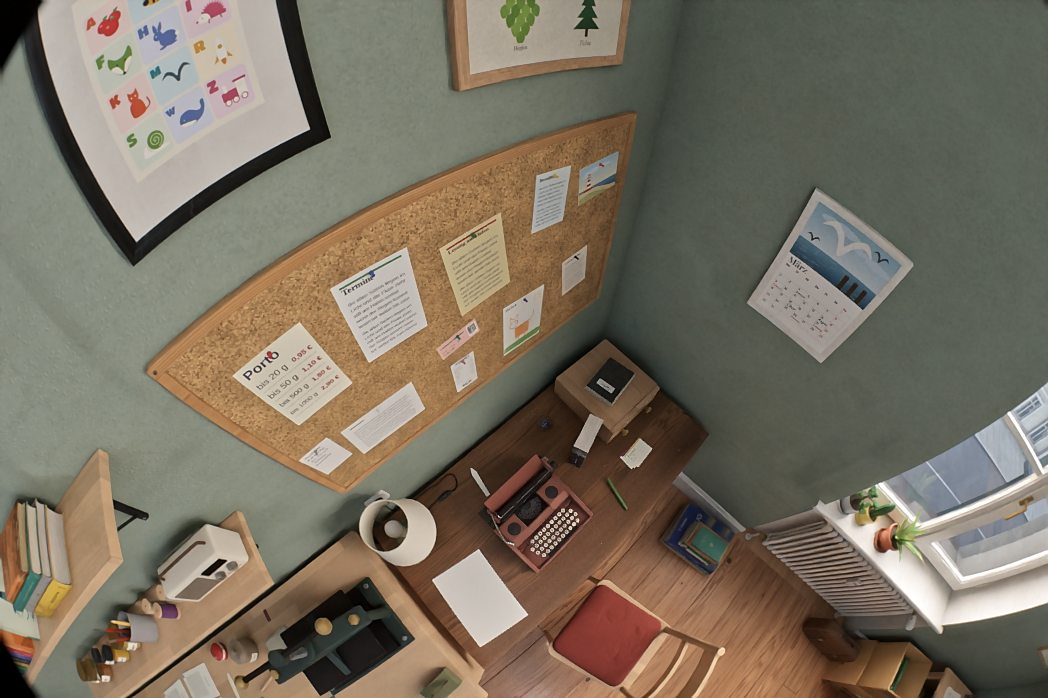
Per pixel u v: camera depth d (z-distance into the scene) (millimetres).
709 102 704
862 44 343
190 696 479
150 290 266
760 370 1094
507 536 1112
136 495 340
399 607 902
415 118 425
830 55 414
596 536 1193
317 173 376
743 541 1803
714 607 1591
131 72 105
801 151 611
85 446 227
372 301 578
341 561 961
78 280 165
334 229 437
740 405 1261
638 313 1430
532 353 1254
